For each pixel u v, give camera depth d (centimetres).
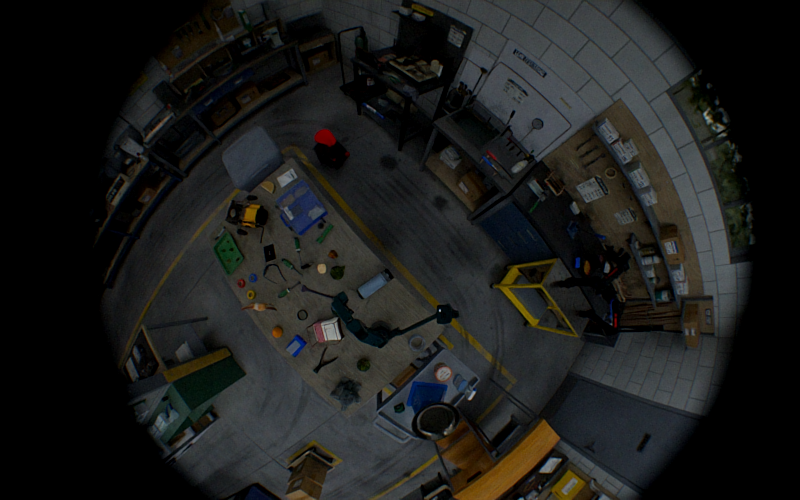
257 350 162.1
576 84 91.1
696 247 72.2
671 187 74.8
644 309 147.3
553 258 161.9
